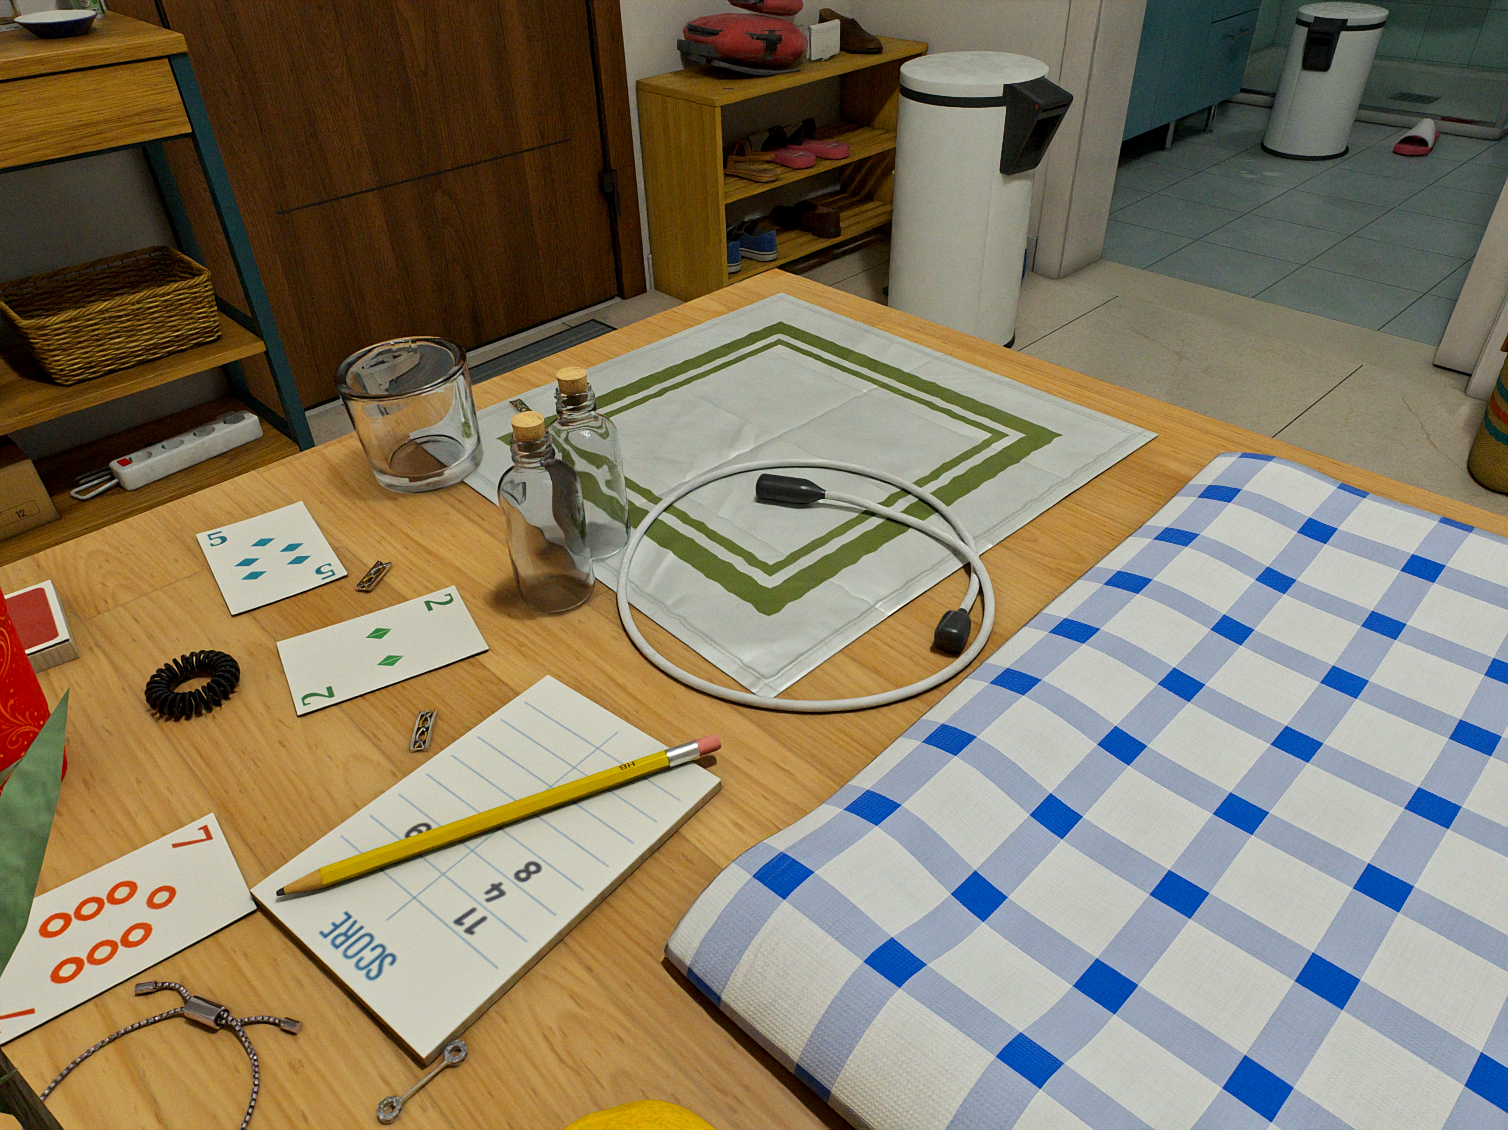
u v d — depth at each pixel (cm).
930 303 236.2
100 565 57.2
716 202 250.3
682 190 257.3
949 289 232.7
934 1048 31.1
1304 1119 30.9
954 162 216.9
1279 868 37.9
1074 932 36.0
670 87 245.1
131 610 54.0
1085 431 65.6
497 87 230.1
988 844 38.6
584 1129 26.4
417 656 50.3
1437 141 368.6
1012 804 40.0
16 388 172.4
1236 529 53.8
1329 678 45.7
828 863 36.8
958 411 68.2
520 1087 33.5
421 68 217.0
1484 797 40.3
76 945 38.2
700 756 44.7
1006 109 210.7
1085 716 43.7
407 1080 33.8
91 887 40.1
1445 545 52.0
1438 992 34.0
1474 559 51.0
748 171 262.0
